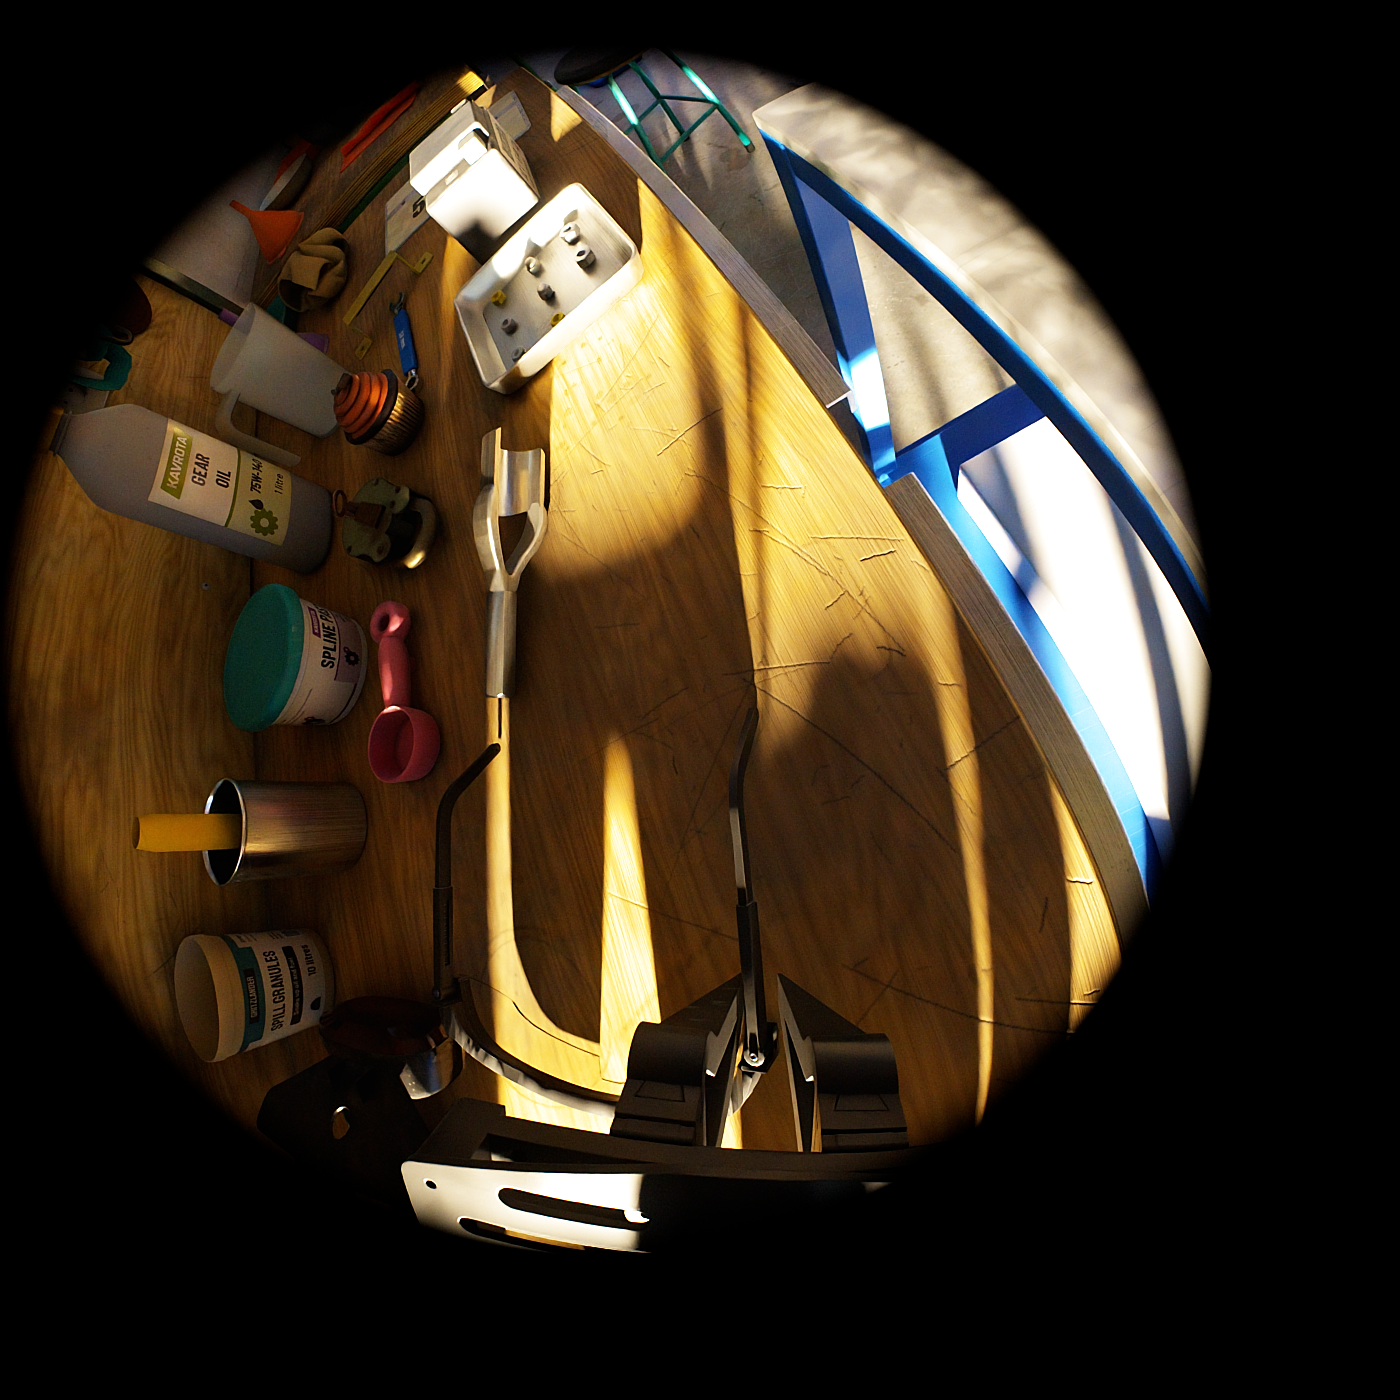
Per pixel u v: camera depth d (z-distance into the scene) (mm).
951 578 228
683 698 246
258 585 523
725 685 236
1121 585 547
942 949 172
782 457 243
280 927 389
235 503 380
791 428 243
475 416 376
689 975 218
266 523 401
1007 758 174
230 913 373
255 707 340
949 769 183
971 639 187
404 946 311
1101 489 573
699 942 219
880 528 213
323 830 323
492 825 292
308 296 571
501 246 393
